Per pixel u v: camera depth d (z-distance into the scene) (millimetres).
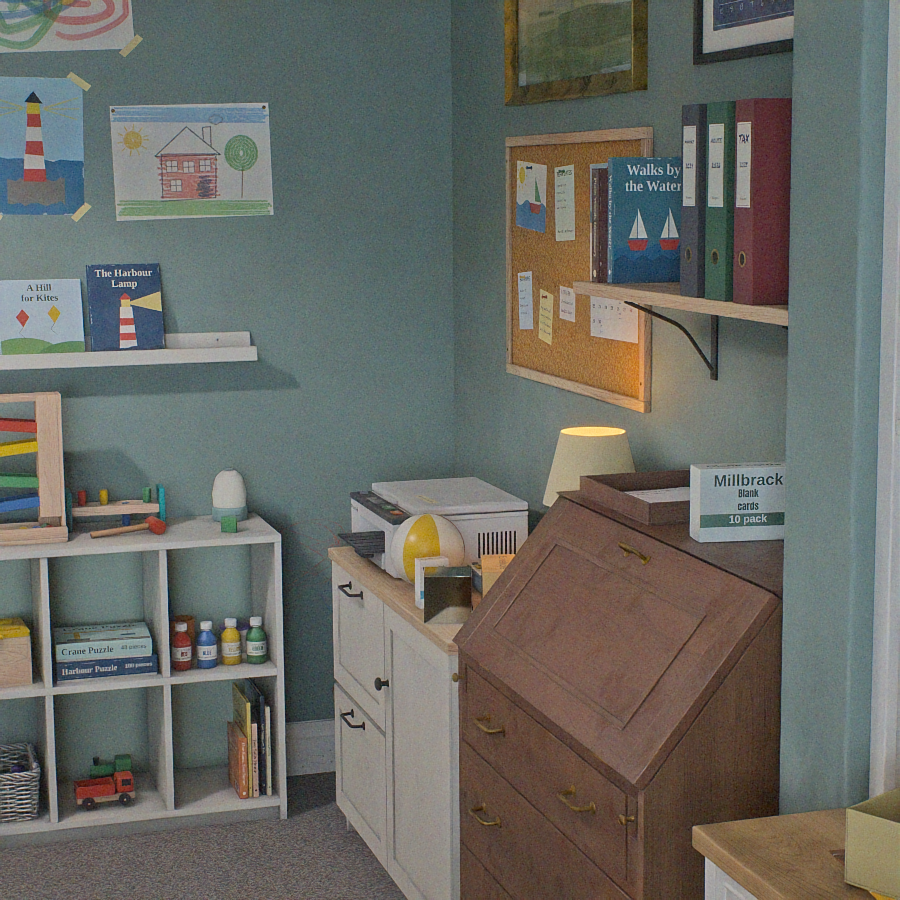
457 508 4253
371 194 5017
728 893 2396
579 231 4147
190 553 4974
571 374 4241
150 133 4814
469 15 4862
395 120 5009
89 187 4788
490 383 4850
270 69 4888
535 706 3134
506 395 4730
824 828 2432
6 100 4695
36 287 4767
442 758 3758
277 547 4699
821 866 2298
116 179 4805
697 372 3611
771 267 2828
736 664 2749
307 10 4896
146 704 4994
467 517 4263
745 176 2826
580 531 3432
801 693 2626
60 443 4607
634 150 3824
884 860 2191
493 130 4722
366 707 4352
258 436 5014
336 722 4661
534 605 3389
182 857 4539
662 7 3682
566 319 4249
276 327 4988
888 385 2418
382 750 4227
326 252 5001
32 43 4696
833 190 2465
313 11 4901
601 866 2915
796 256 2574
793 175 2570
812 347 2543
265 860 4514
